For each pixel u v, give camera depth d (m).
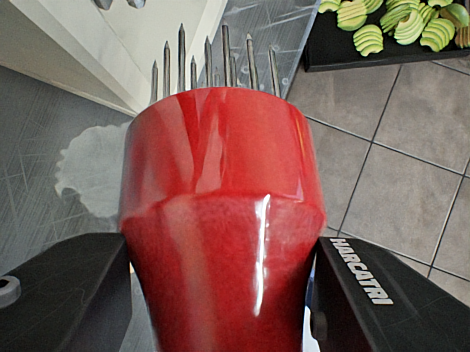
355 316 0.069
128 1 0.159
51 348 0.059
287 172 0.088
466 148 1.202
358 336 0.067
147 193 0.085
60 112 0.301
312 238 0.092
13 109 0.299
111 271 0.081
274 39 0.312
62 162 0.300
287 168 0.088
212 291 0.079
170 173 0.084
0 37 0.162
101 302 0.076
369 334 0.064
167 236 0.082
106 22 0.151
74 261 0.081
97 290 0.073
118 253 0.086
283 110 0.097
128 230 0.090
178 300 0.081
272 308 0.081
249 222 0.081
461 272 1.188
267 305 0.080
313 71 1.172
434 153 1.196
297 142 0.095
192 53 0.260
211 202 0.080
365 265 0.084
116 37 0.164
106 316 0.079
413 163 1.191
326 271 0.088
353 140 1.183
